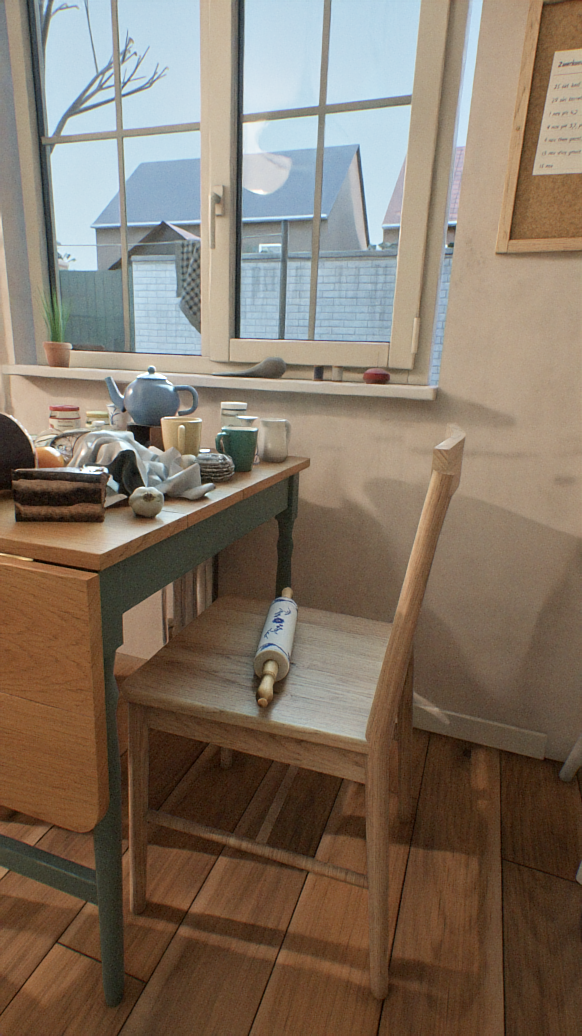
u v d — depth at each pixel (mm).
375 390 1340
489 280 1258
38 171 1660
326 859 1141
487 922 1030
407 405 1381
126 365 1690
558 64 1122
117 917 833
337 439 1462
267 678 872
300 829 1210
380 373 1353
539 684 1431
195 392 1332
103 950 846
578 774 1416
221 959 947
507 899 1076
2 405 1818
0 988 897
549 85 1134
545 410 1280
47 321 1757
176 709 875
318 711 860
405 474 1422
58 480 744
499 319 1269
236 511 1062
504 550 1383
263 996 897
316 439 1482
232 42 1363
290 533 1377
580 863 1162
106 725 701
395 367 1402
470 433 1346
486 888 1096
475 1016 884
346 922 1017
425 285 1355
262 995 901
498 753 1478
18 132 1632
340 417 1446
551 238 1190
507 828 1239
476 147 1209
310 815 1248
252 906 1039
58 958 941
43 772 729
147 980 913
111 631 714
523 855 1173
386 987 900
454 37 1225
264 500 1194
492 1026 873
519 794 1339
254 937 984
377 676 964
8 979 909
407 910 1044
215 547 996
